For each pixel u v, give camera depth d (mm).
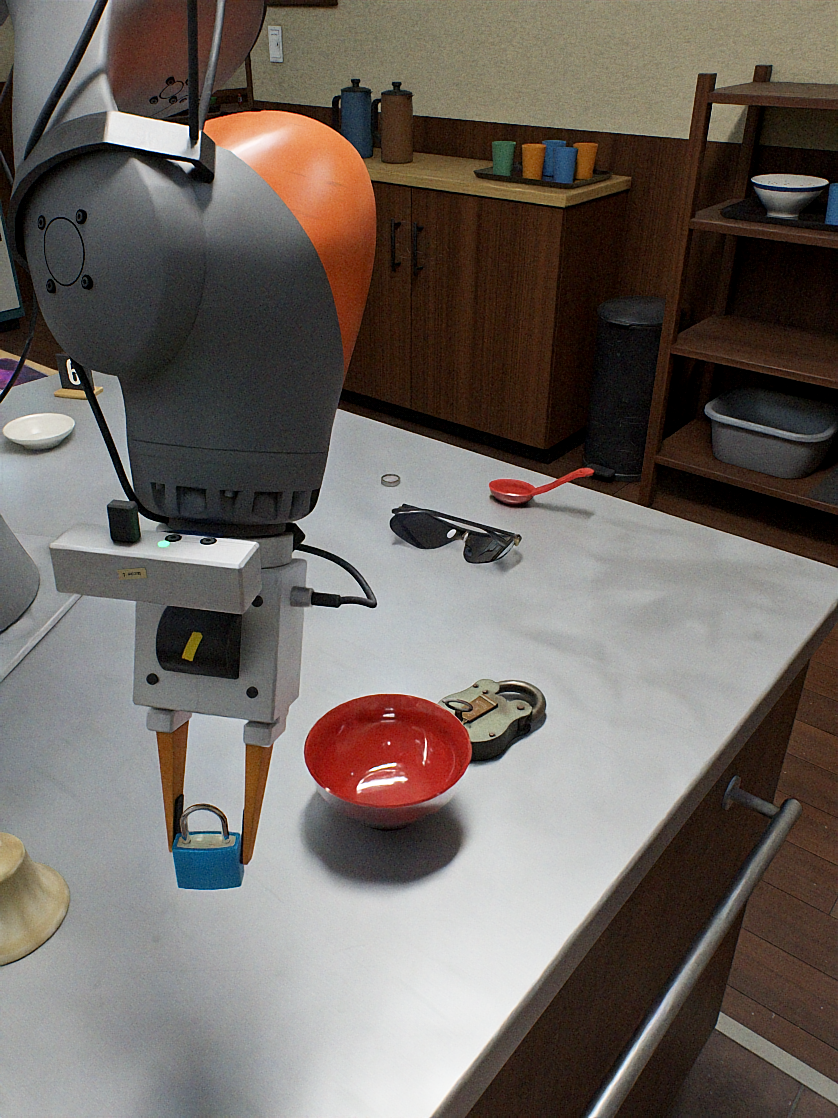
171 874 667
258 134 440
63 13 434
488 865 674
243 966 604
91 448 1290
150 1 454
